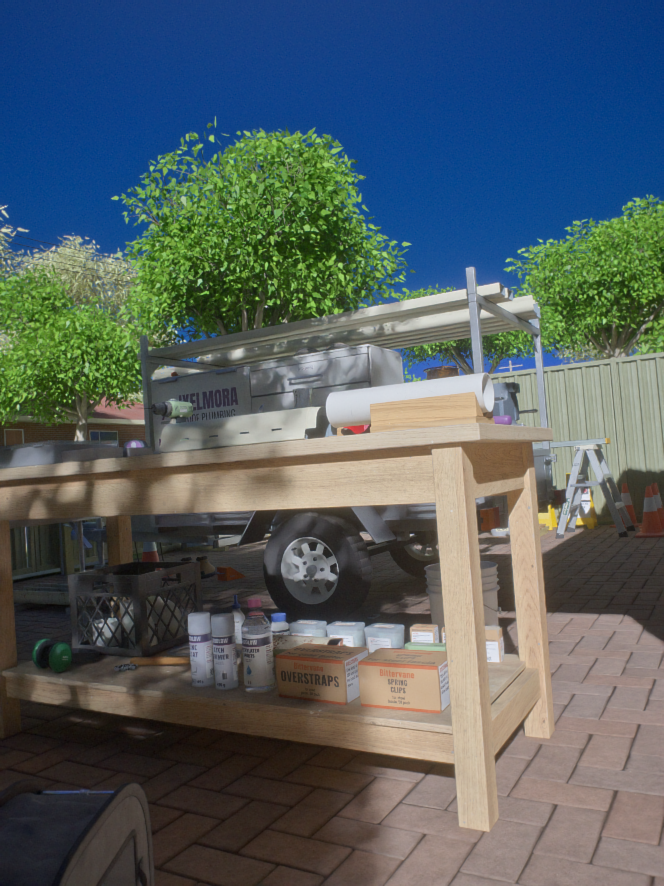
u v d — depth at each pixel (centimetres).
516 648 302.0
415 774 185.4
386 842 152.4
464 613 156.1
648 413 765.6
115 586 243.3
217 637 198.5
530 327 435.9
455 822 158.6
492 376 846.5
